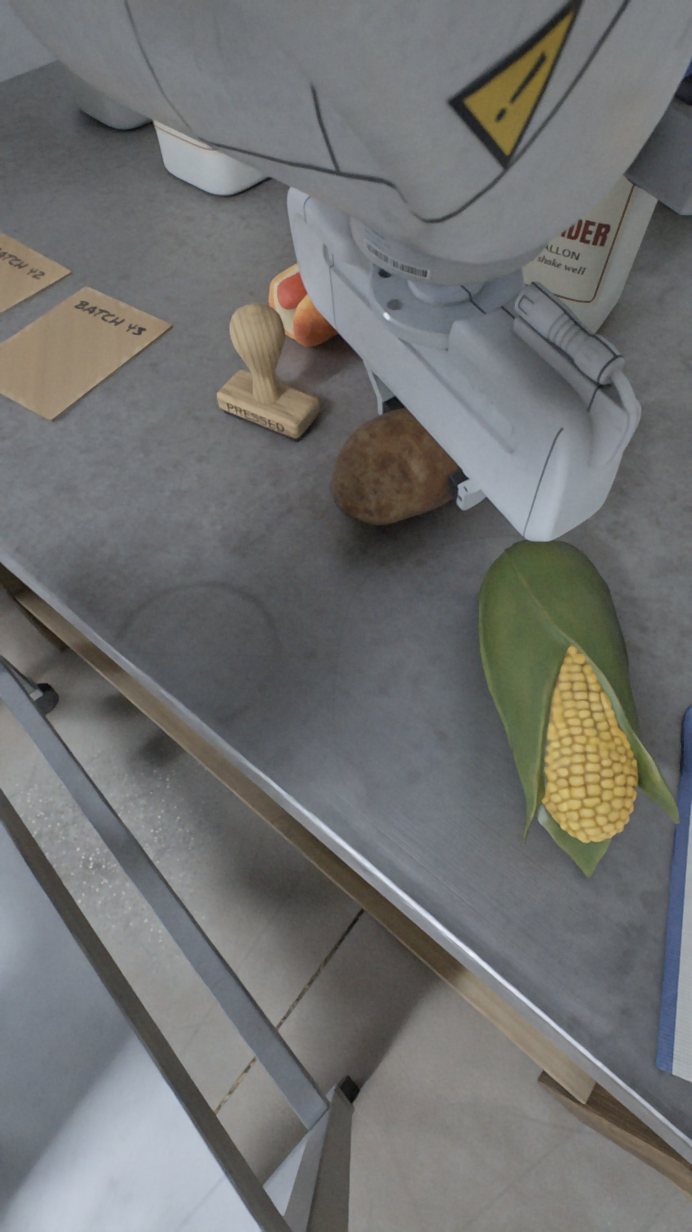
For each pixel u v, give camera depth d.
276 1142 0.805
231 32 0.094
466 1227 0.763
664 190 0.230
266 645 0.320
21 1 0.122
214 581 0.340
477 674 0.310
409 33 0.058
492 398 0.234
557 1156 0.796
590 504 0.254
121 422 0.404
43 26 0.124
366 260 0.258
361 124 0.068
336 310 0.314
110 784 1.045
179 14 0.099
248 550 0.351
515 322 0.221
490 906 0.257
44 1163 0.303
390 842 0.270
